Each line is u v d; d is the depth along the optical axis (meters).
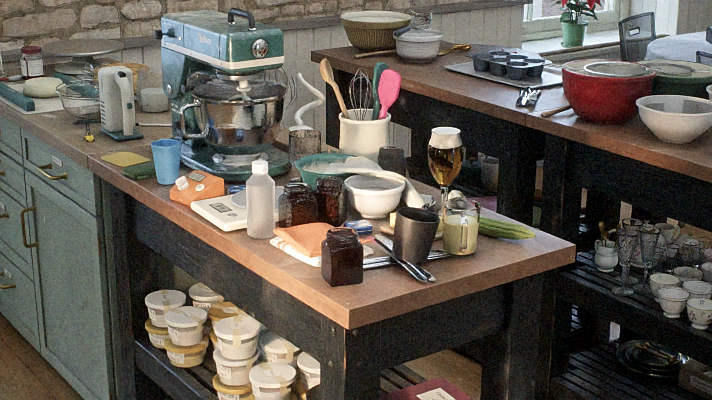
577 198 3.381
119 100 3.046
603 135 3.121
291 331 2.265
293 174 2.744
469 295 2.256
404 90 3.917
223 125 2.636
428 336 2.218
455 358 3.886
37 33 4.331
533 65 3.784
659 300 3.114
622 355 3.671
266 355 2.647
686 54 5.326
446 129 2.408
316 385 2.435
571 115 3.338
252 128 2.645
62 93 3.523
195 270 2.590
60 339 3.453
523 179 3.512
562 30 6.148
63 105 3.396
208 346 2.917
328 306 2.028
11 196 3.609
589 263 3.499
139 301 2.932
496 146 3.571
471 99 3.552
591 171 3.247
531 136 3.483
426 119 3.844
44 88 3.469
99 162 2.831
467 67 3.996
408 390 2.623
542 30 6.431
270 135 2.695
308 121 5.139
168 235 2.682
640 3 6.709
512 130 3.465
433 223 2.123
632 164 3.113
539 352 3.548
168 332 2.870
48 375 3.737
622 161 3.141
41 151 3.280
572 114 3.350
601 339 3.972
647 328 3.157
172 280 3.168
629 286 3.324
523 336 2.359
